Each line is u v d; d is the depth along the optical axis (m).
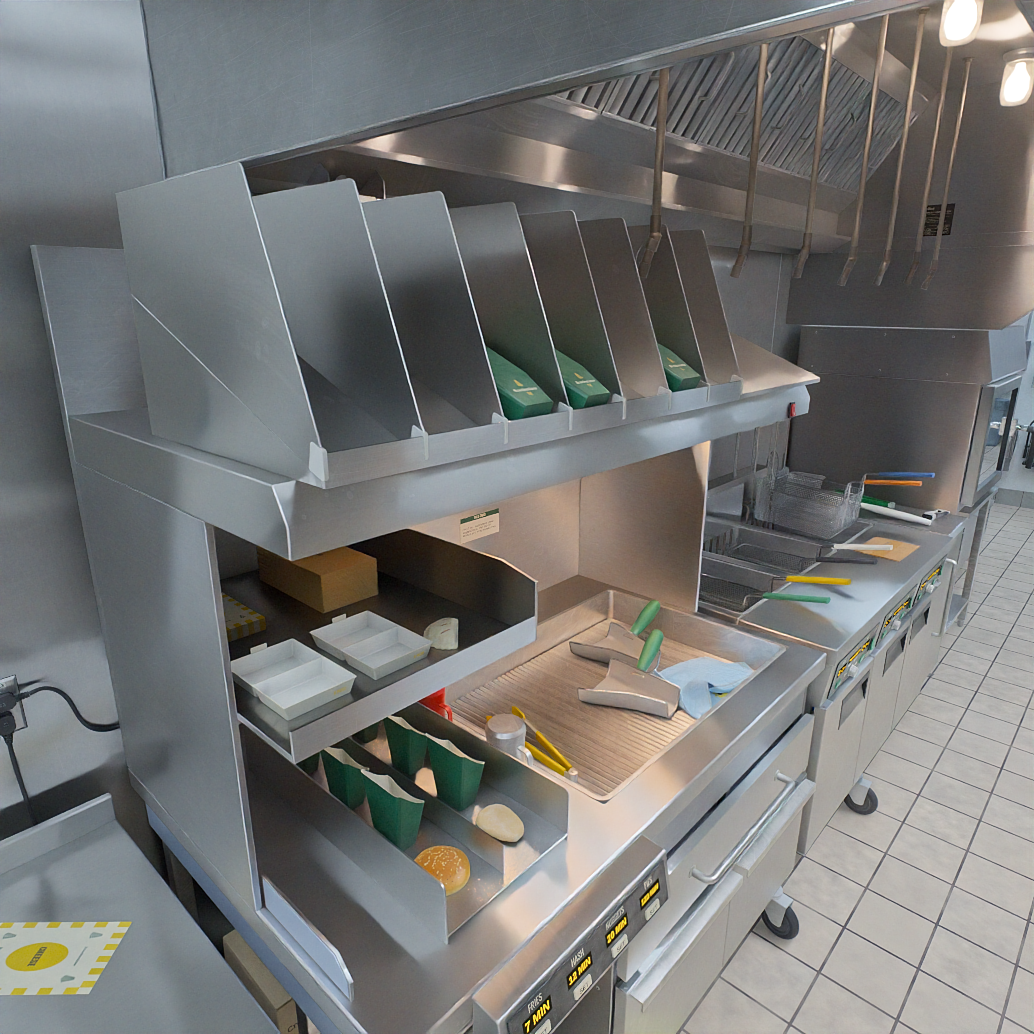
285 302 1.007
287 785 1.359
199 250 0.851
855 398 3.473
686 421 1.413
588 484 2.411
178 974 1.140
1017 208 2.854
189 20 1.183
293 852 1.258
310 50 0.986
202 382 0.922
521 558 2.278
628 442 1.262
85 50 1.232
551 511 2.345
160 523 1.052
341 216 0.879
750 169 1.538
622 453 1.255
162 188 0.881
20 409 1.267
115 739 1.511
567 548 2.454
